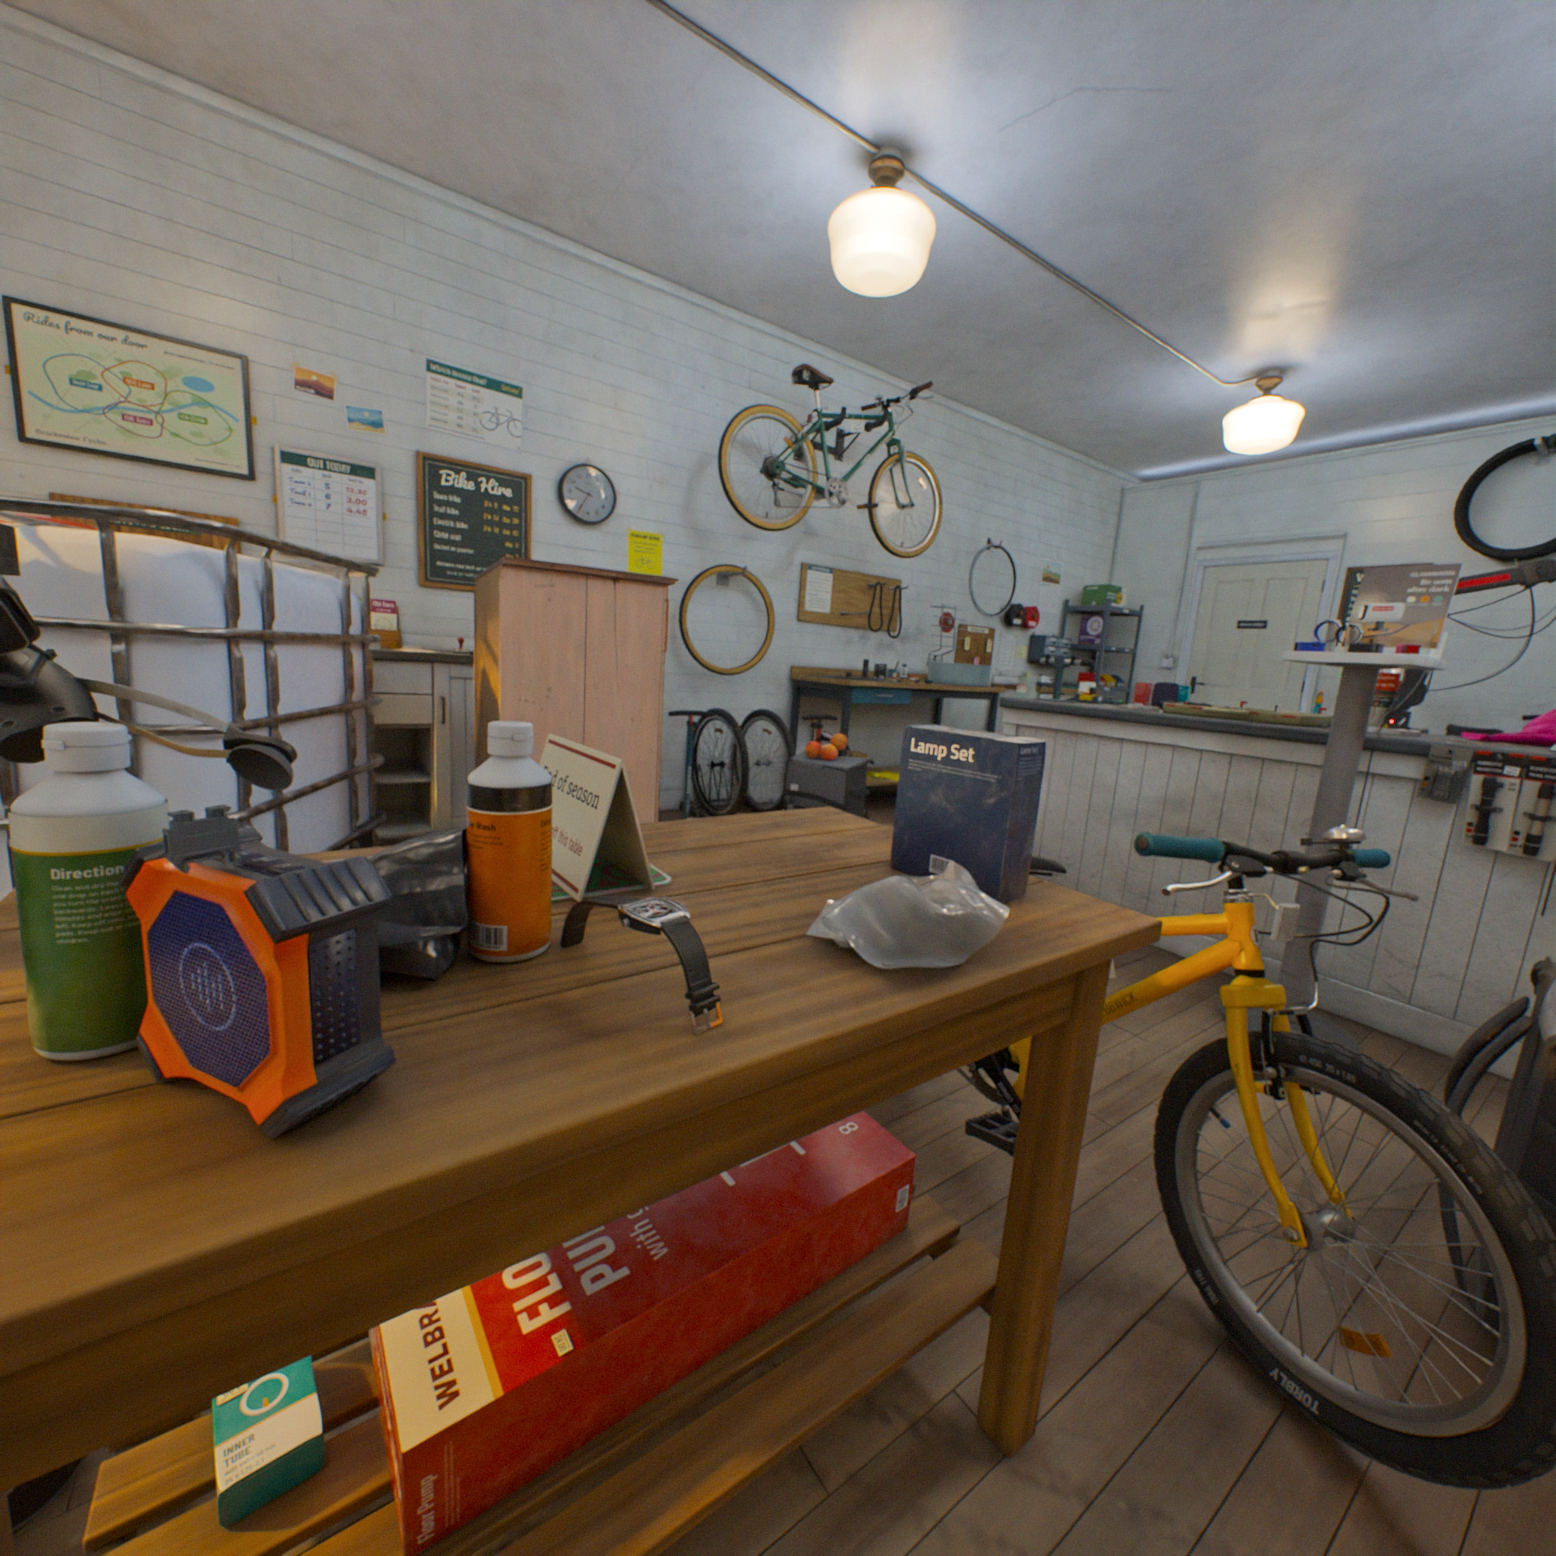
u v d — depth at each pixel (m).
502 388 3.260
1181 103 2.277
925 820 0.832
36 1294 0.258
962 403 4.959
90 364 2.470
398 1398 0.587
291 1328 0.342
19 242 2.335
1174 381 4.357
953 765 0.797
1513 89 2.140
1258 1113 0.970
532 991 0.507
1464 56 2.043
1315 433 5.053
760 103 2.400
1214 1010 2.075
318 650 1.937
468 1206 0.385
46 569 1.352
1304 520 5.255
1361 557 4.984
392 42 2.258
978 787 0.775
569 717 2.126
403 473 3.093
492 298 3.171
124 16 2.231
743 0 2.027
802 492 4.345
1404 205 2.672
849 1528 0.771
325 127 2.664
